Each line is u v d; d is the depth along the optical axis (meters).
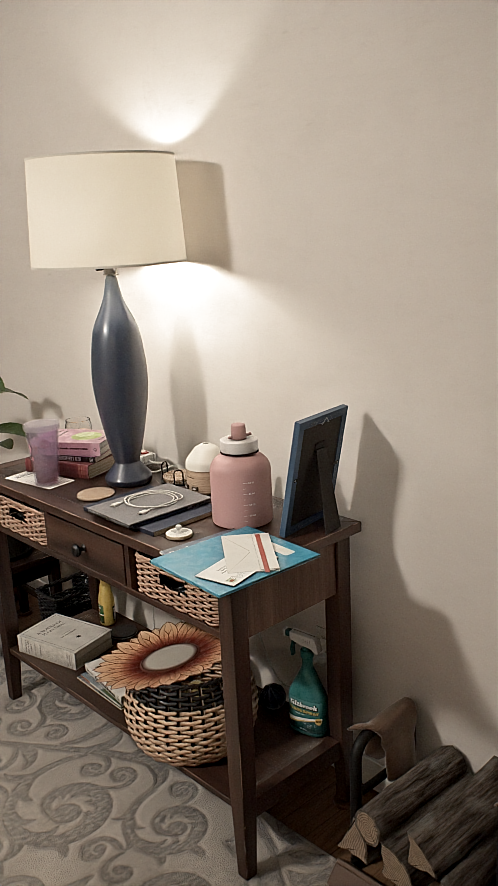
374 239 1.833
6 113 2.823
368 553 2.047
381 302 1.856
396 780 1.872
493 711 1.873
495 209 1.611
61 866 1.984
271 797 1.937
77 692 2.362
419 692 2.023
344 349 1.963
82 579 3.057
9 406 3.267
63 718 2.574
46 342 2.955
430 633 1.958
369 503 2.009
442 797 1.869
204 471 2.160
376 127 1.767
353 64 1.776
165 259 2.066
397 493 1.940
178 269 2.341
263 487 1.935
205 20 2.061
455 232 1.685
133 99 2.325
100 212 1.970
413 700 2.043
